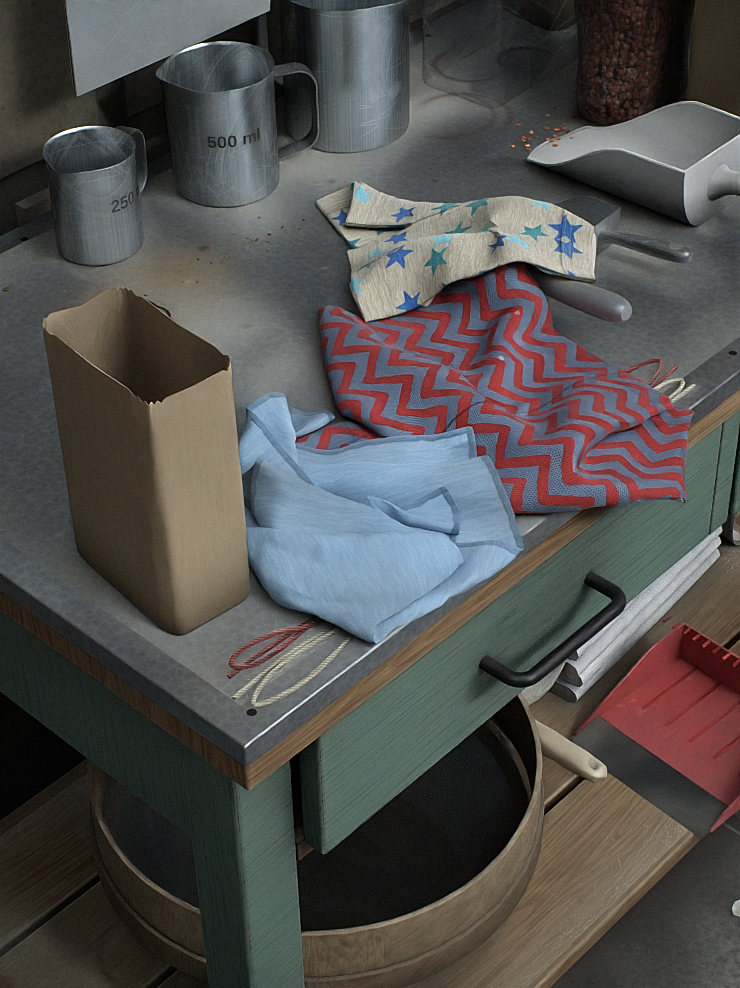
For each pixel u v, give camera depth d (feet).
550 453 3.871
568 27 5.663
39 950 5.383
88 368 3.386
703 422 4.253
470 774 5.374
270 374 4.296
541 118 5.222
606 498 3.857
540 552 3.935
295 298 4.539
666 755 5.904
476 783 5.347
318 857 5.153
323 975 4.785
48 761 5.945
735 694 6.111
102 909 5.493
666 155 4.969
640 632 6.293
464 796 5.610
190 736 3.539
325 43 4.887
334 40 4.876
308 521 3.774
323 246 4.721
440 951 4.850
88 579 3.760
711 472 4.450
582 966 6.184
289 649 3.593
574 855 5.617
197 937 4.805
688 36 5.215
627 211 4.826
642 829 5.691
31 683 4.149
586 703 6.106
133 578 3.627
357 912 5.002
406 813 5.269
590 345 4.362
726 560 6.637
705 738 5.959
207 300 4.539
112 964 5.341
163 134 5.157
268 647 3.585
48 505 3.944
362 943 4.723
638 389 4.155
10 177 4.817
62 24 4.714
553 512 3.866
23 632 4.046
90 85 4.575
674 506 4.377
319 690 3.509
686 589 6.472
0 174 4.769
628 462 3.985
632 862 5.593
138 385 3.692
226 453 3.455
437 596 3.667
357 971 4.791
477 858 5.134
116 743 3.985
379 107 5.022
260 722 3.445
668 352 4.335
